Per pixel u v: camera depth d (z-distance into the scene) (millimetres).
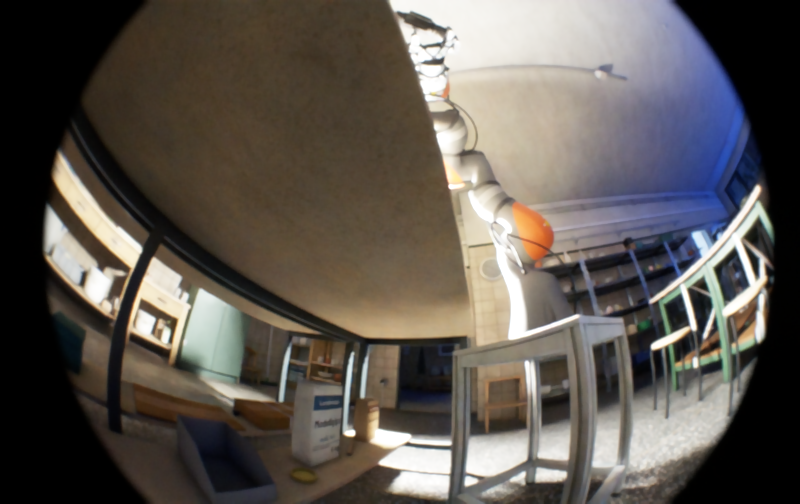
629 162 2125
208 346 1373
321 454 397
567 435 698
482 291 2341
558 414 1187
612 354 1665
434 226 294
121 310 119
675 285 553
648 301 1433
